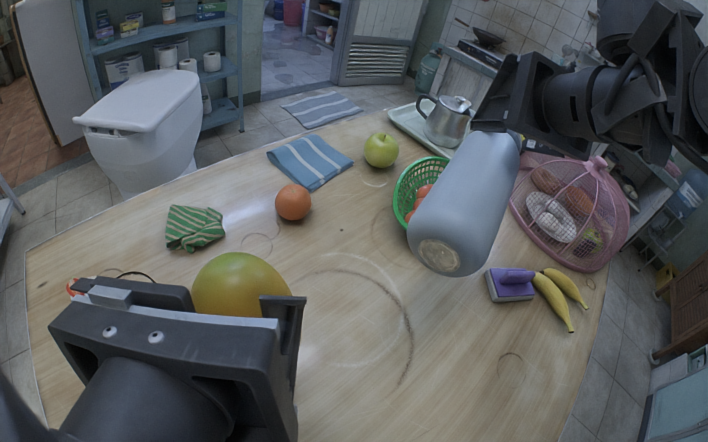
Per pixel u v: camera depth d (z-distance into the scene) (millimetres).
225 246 417
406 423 289
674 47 80
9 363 480
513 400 321
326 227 487
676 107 86
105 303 81
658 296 1455
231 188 502
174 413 59
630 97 115
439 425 291
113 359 64
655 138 111
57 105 1202
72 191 1171
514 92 216
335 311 385
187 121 1049
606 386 985
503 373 351
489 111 275
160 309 87
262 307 102
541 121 215
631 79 115
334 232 483
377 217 527
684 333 916
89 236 353
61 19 923
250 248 426
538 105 210
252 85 2009
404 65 2812
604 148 1543
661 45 95
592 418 862
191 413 63
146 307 86
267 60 2834
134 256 360
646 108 107
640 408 865
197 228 406
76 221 1062
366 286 423
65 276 293
